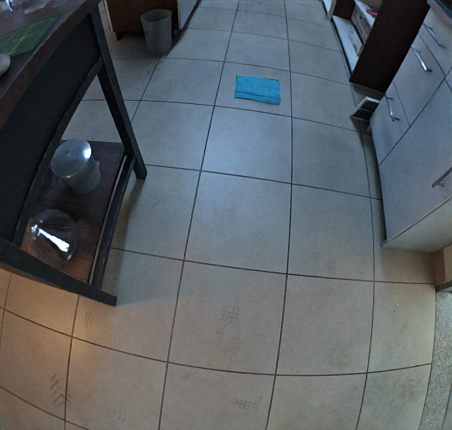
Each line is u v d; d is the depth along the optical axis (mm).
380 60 1346
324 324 1024
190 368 949
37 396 832
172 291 1061
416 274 1106
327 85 1541
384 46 1242
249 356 974
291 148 1334
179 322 1016
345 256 1135
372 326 1018
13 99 321
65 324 978
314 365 960
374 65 1396
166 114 1390
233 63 1572
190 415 872
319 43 1740
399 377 918
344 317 1035
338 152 1340
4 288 1007
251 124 1380
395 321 1022
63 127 541
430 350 957
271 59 1608
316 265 1118
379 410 862
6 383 827
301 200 1227
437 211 776
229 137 1342
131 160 1041
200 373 943
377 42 1235
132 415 855
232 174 1265
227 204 1207
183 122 1371
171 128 1354
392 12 1010
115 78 731
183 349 976
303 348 987
